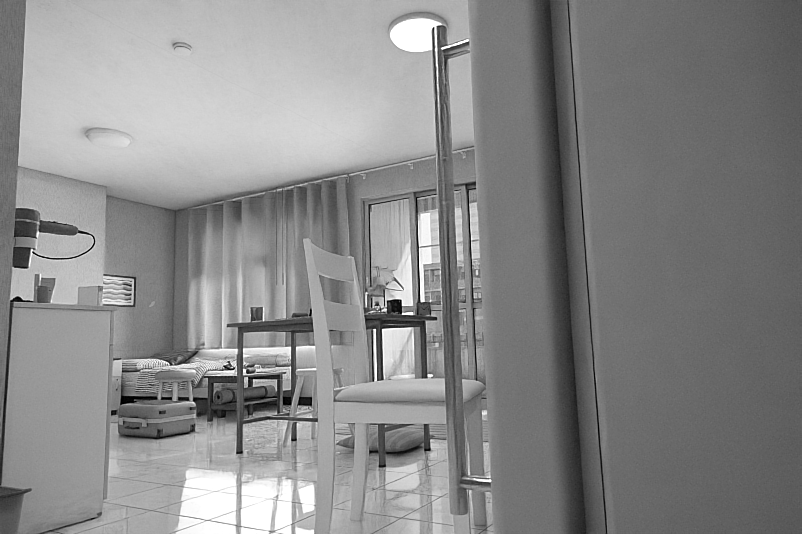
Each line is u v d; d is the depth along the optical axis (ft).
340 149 17.078
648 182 0.969
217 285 21.565
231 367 17.597
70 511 6.545
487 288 1.103
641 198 0.972
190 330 21.875
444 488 7.624
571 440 1.007
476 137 1.151
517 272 1.071
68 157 17.136
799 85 0.874
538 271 1.051
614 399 0.963
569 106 1.092
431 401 5.166
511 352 1.062
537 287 1.049
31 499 6.213
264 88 12.967
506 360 1.065
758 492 0.851
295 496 7.451
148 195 21.462
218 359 21.099
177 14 10.063
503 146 1.110
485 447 10.529
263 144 16.482
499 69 1.131
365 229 18.931
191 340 21.826
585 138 1.031
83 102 13.452
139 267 22.176
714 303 0.902
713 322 0.900
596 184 1.013
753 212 0.888
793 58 0.881
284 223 20.318
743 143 0.904
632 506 0.934
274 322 10.354
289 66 11.995
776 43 0.895
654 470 0.923
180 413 13.318
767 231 0.876
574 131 1.082
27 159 17.221
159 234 23.079
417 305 10.580
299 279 19.349
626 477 0.942
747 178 0.896
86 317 6.897
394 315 9.389
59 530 6.370
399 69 12.260
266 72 12.226
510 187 1.095
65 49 11.124
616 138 1.003
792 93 0.878
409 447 10.284
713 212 0.915
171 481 8.568
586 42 1.047
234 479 8.553
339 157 17.792
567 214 1.073
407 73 12.450
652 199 0.963
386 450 10.146
